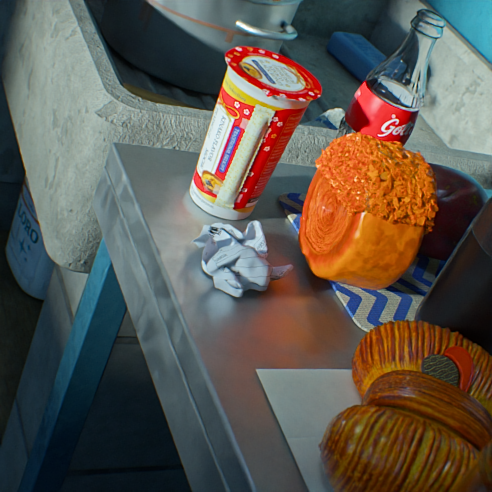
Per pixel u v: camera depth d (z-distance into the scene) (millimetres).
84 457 989
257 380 529
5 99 1292
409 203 581
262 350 553
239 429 491
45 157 835
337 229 598
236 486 474
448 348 534
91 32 820
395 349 535
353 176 589
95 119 731
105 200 683
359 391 544
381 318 625
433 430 467
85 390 795
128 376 932
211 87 1053
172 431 548
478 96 1199
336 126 1089
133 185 644
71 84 783
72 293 896
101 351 772
